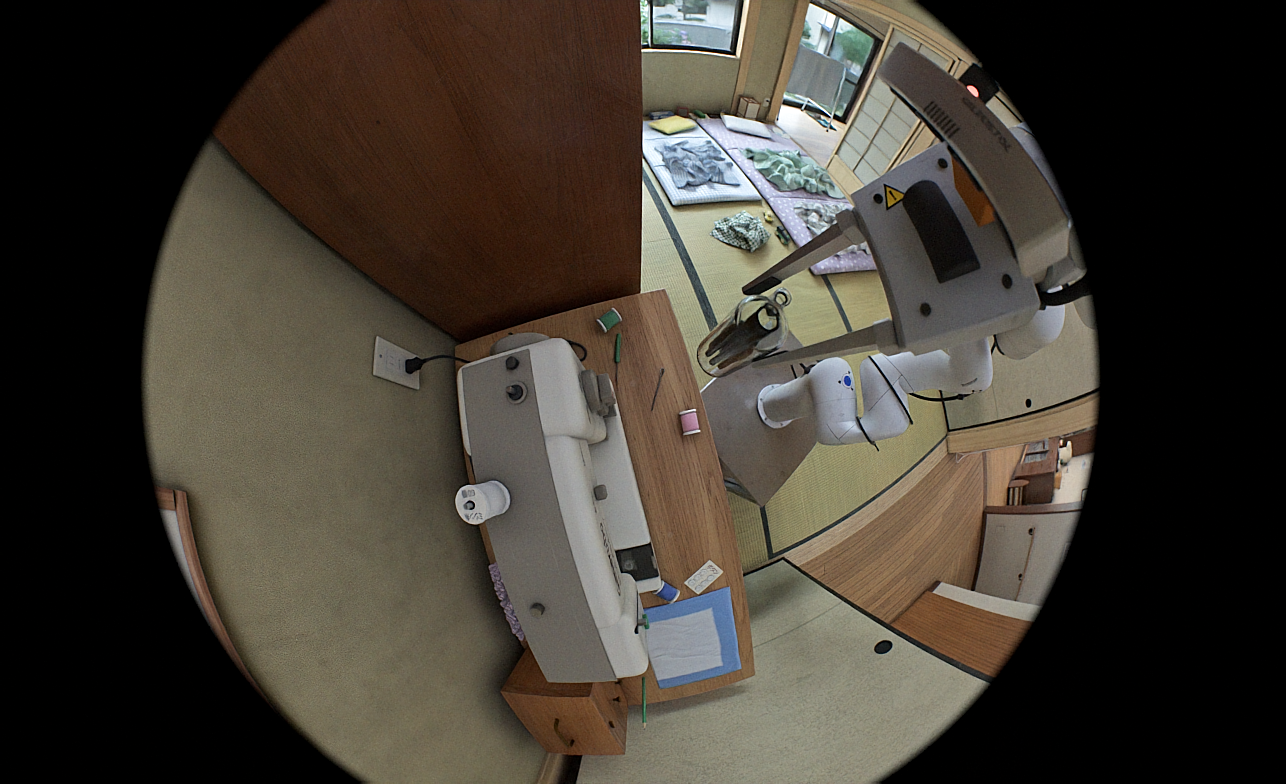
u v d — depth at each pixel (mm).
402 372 398
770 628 585
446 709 142
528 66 138
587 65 152
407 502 333
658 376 547
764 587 851
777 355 170
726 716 281
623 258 502
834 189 1503
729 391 730
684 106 1831
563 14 87
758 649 507
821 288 1361
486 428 245
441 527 392
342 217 196
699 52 1198
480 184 265
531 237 388
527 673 299
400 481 334
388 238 273
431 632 238
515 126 205
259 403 113
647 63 1330
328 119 73
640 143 266
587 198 342
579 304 629
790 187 1463
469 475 517
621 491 423
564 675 175
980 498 821
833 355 136
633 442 519
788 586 782
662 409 531
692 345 1312
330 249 230
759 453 684
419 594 264
